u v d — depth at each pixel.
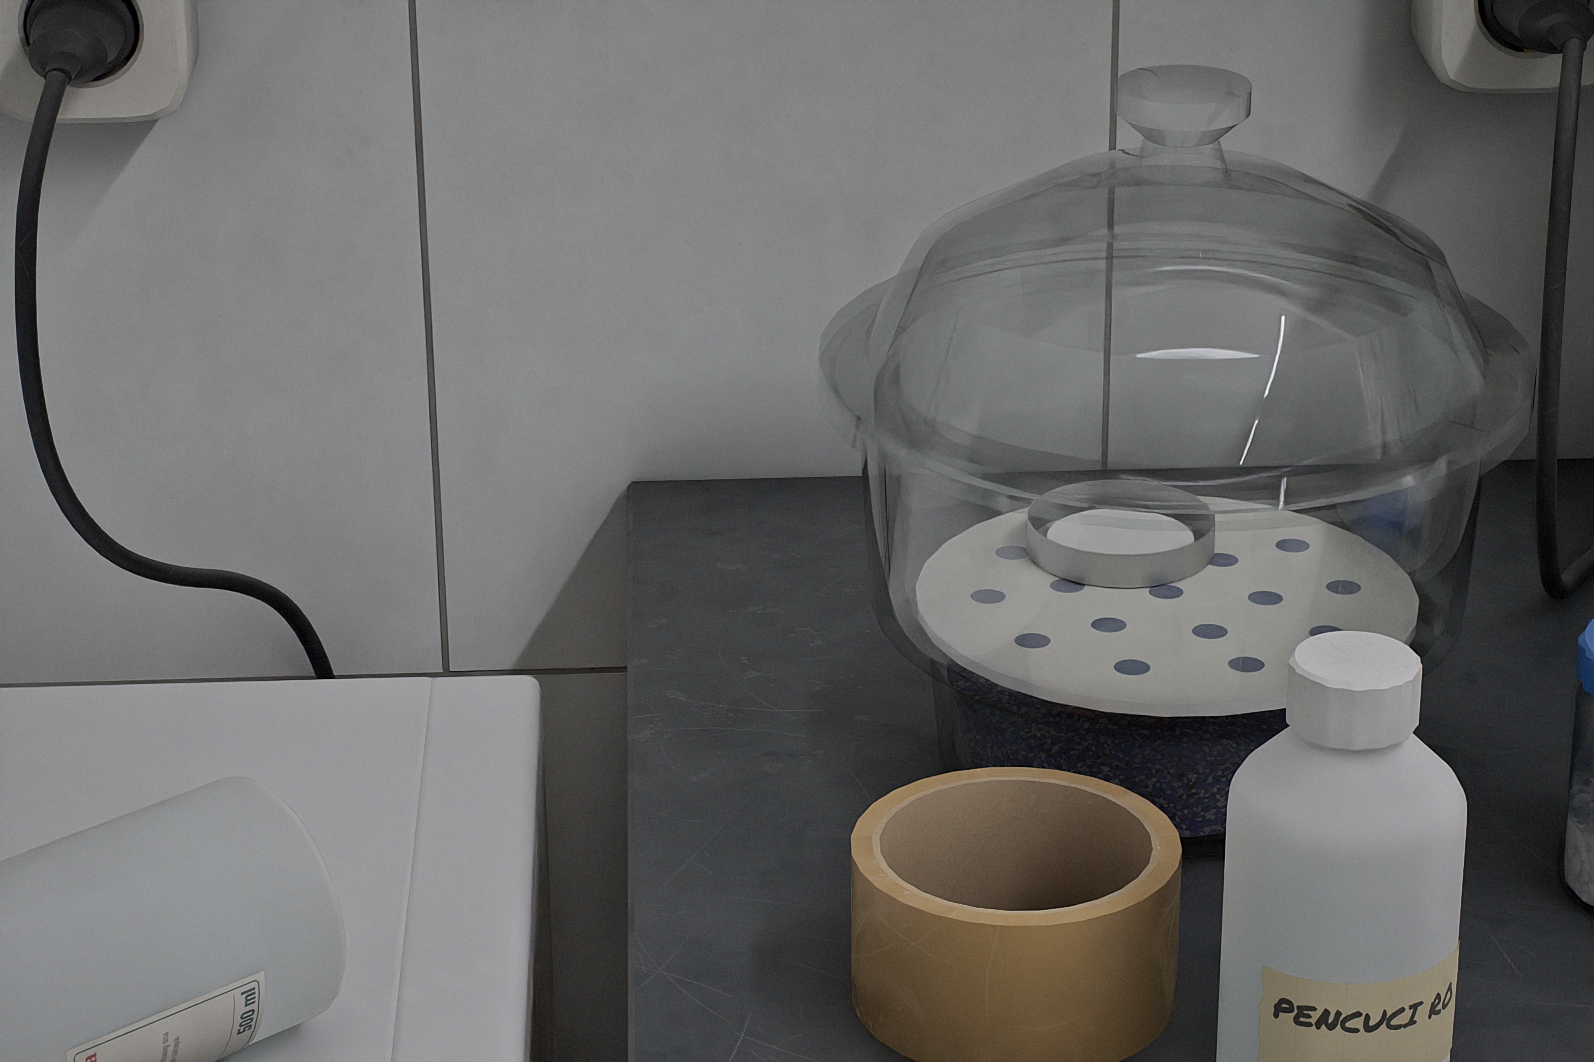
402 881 1.192
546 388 1.396
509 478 1.410
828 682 1.252
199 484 1.405
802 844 1.150
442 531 1.417
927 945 1.019
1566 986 1.070
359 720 1.296
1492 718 1.223
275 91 1.345
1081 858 1.087
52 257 1.367
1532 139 1.373
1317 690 0.954
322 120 1.350
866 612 1.301
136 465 1.401
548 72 1.347
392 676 1.441
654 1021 1.056
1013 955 1.011
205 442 1.399
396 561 1.422
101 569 1.418
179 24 1.290
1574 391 1.414
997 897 1.099
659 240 1.374
